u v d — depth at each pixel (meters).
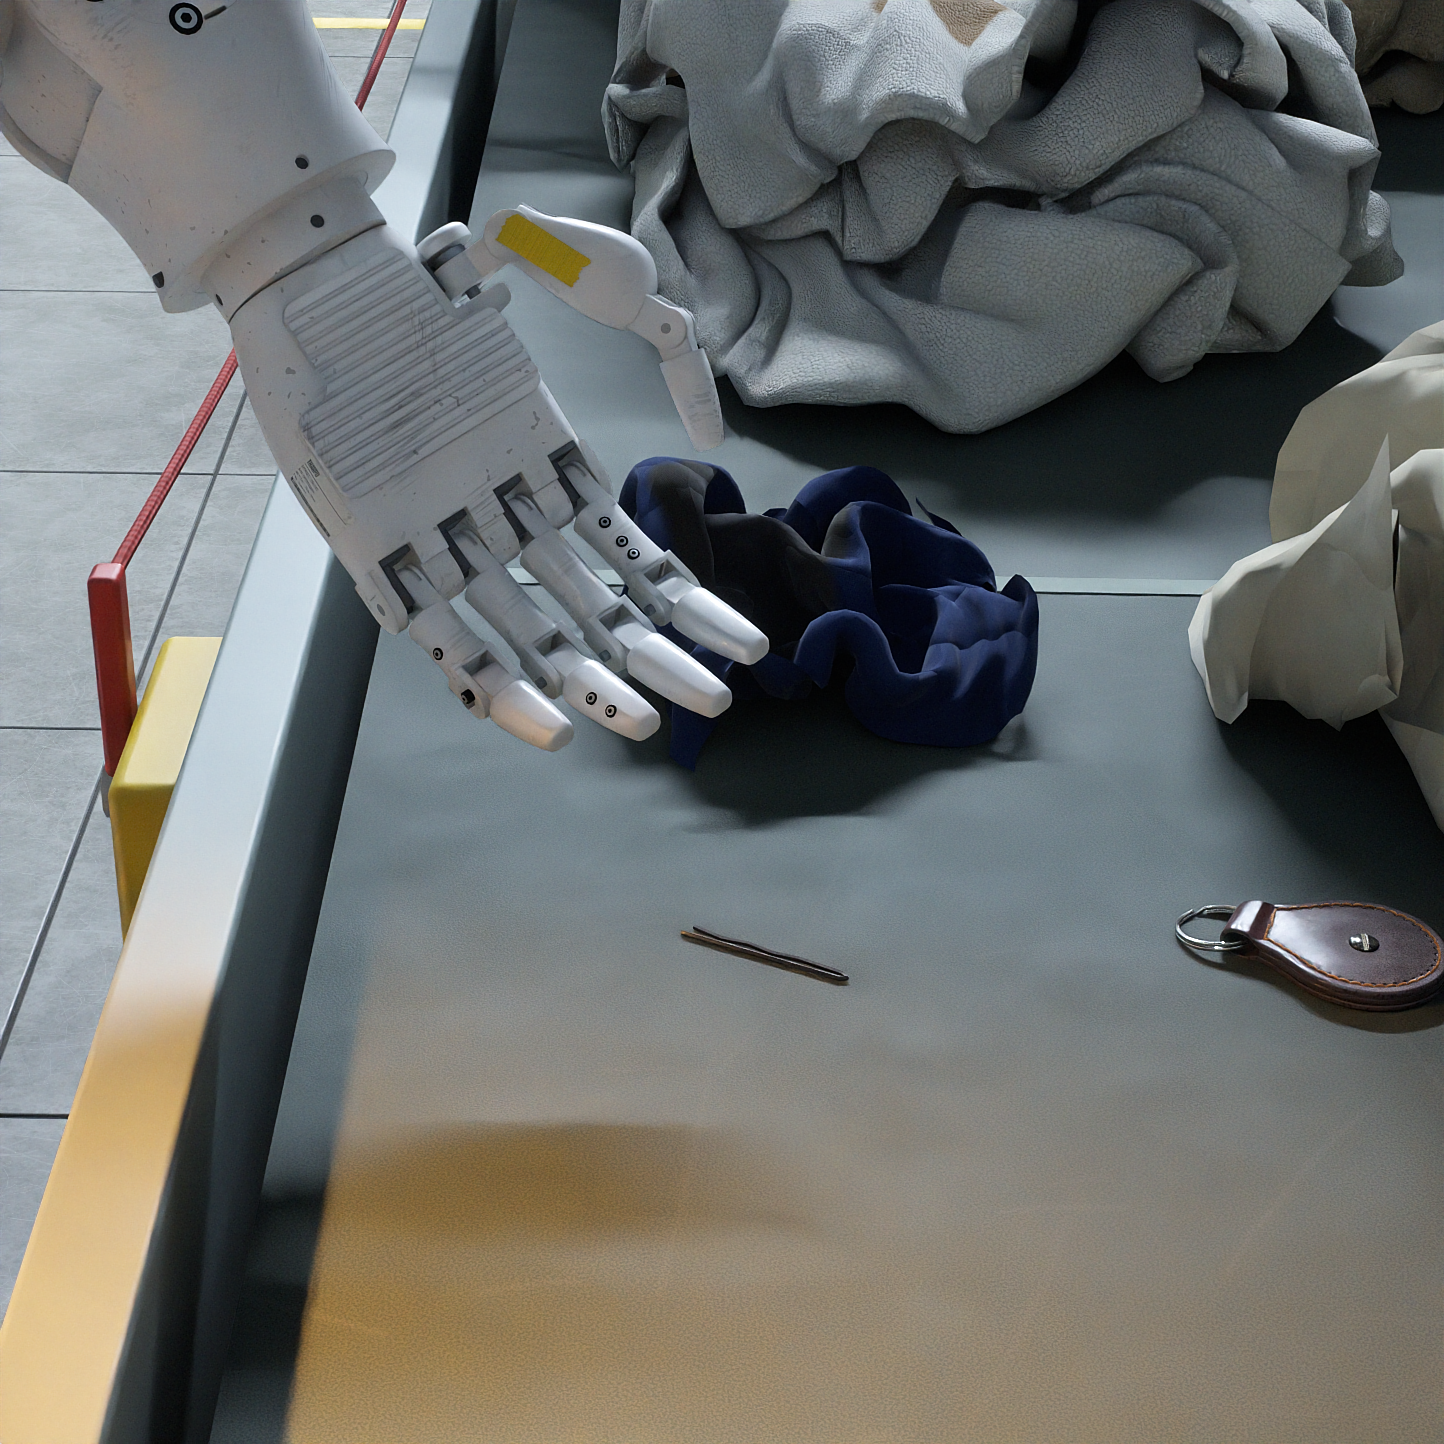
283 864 0.811
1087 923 0.787
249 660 0.855
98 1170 0.629
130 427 3.170
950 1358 0.623
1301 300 1.147
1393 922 0.777
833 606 0.906
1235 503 1.055
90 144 0.737
